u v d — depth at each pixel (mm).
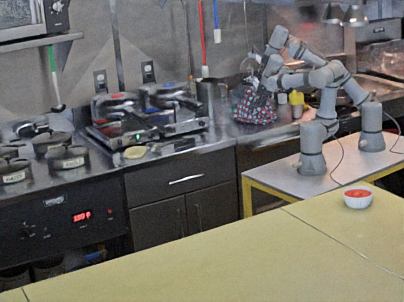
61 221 2584
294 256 1761
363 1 3363
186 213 2866
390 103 3262
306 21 3707
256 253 1797
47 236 2571
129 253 2782
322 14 3749
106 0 3108
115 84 3249
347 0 3310
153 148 2734
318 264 1708
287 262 1734
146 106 3170
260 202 3045
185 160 2789
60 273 2965
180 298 1607
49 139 2879
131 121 2830
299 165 2629
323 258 1736
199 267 1748
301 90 3469
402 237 1804
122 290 1663
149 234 2800
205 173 2855
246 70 3513
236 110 3093
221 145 2833
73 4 3035
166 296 1621
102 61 3183
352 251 1757
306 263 1719
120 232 2728
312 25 3735
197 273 1719
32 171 2661
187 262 1780
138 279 1711
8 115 3025
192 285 1662
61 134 2932
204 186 2871
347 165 2702
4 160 2653
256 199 3030
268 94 2849
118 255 2948
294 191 2493
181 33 3349
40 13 2546
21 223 2503
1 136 3012
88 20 3092
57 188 2518
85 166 2668
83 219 2628
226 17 3451
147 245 2810
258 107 3014
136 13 3201
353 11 3425
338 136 3146
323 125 2643
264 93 2844
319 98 3243
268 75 2789
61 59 3055
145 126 2978
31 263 3262
